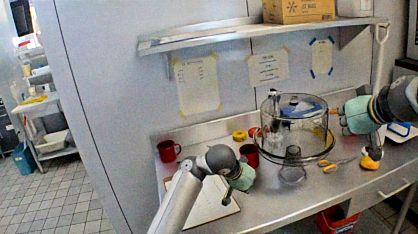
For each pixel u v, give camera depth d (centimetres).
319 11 95.6
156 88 116.6
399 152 93.9
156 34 106.1
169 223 53.4
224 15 111.5
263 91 130.6
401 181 91.6
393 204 167.6
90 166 122.6
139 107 117.9
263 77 127.1
